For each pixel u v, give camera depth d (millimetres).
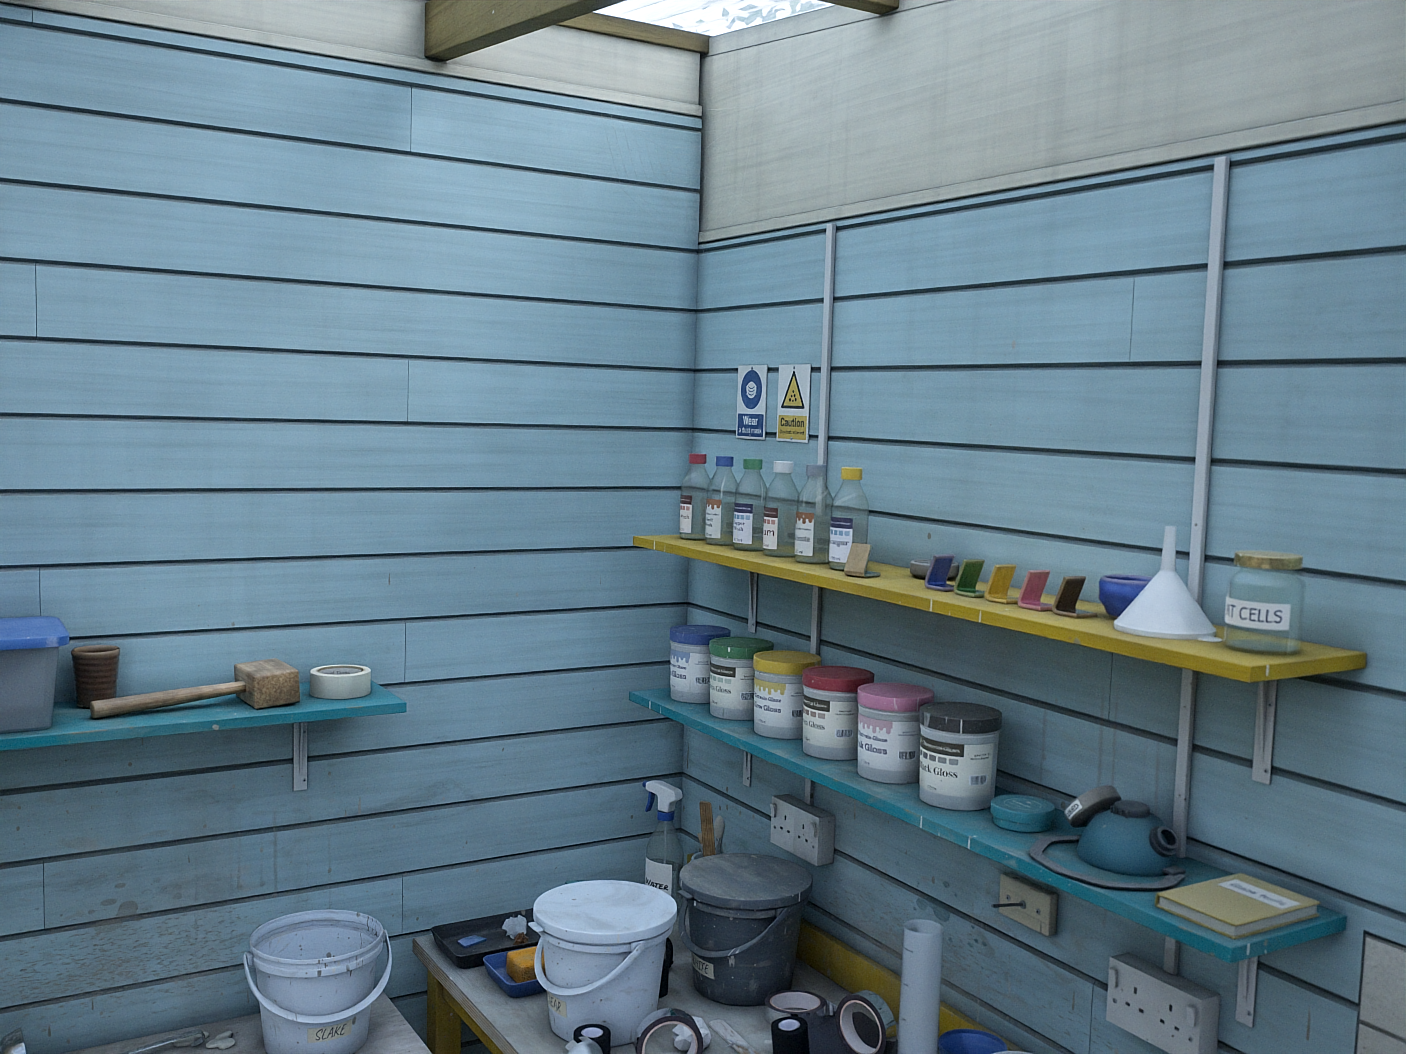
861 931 2272
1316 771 1528
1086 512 1818
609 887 2189
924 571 1989
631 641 2690
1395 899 1449
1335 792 1508
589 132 2541
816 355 2347
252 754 2317
